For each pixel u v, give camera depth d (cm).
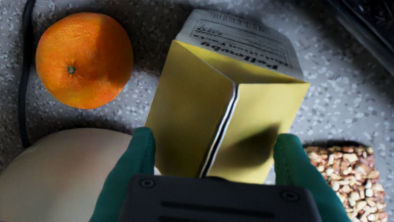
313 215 6.7
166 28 27.3
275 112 16.1
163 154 18.1
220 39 19.3
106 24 25.7
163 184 7.9
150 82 28.7
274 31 24.0
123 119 30.2
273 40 21.4
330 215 11.4
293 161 13.9
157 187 7.9
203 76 16.1
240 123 15.6
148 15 27.5
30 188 22.7
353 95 23.9
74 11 29.6
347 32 23.3
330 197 12.1
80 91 25.7
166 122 18.0
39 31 31.1
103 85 25.2
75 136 28.3
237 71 16.9
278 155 15.4
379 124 23.8
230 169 16.5
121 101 29.9
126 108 29.9
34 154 27.5
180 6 26.5
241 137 15.9
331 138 25.0
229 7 25.4
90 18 25.8
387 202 24.7
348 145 24.7
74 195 21.7
